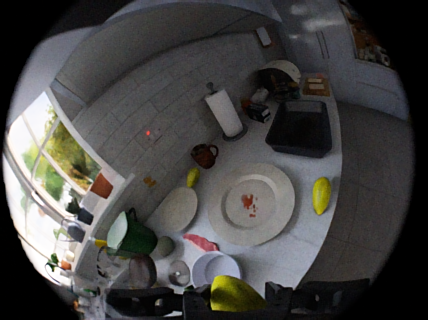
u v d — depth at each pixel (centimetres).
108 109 32.0
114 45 13.5
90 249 28.3
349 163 73.3
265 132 50.5
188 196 47.0
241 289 6.5
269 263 18.8
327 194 17.8
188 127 56.1
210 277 21.7
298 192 27.1
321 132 33.0
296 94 51.9
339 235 45.6
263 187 34.0
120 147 38.3
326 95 41.2
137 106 39.2
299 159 33.2
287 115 49.6
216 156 52.9
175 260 29.8
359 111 84.0
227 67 62.6
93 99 26.8
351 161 72.1
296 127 41.9
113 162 37.3
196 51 47.6
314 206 20.1
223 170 48.5
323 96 43.1
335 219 57.4
